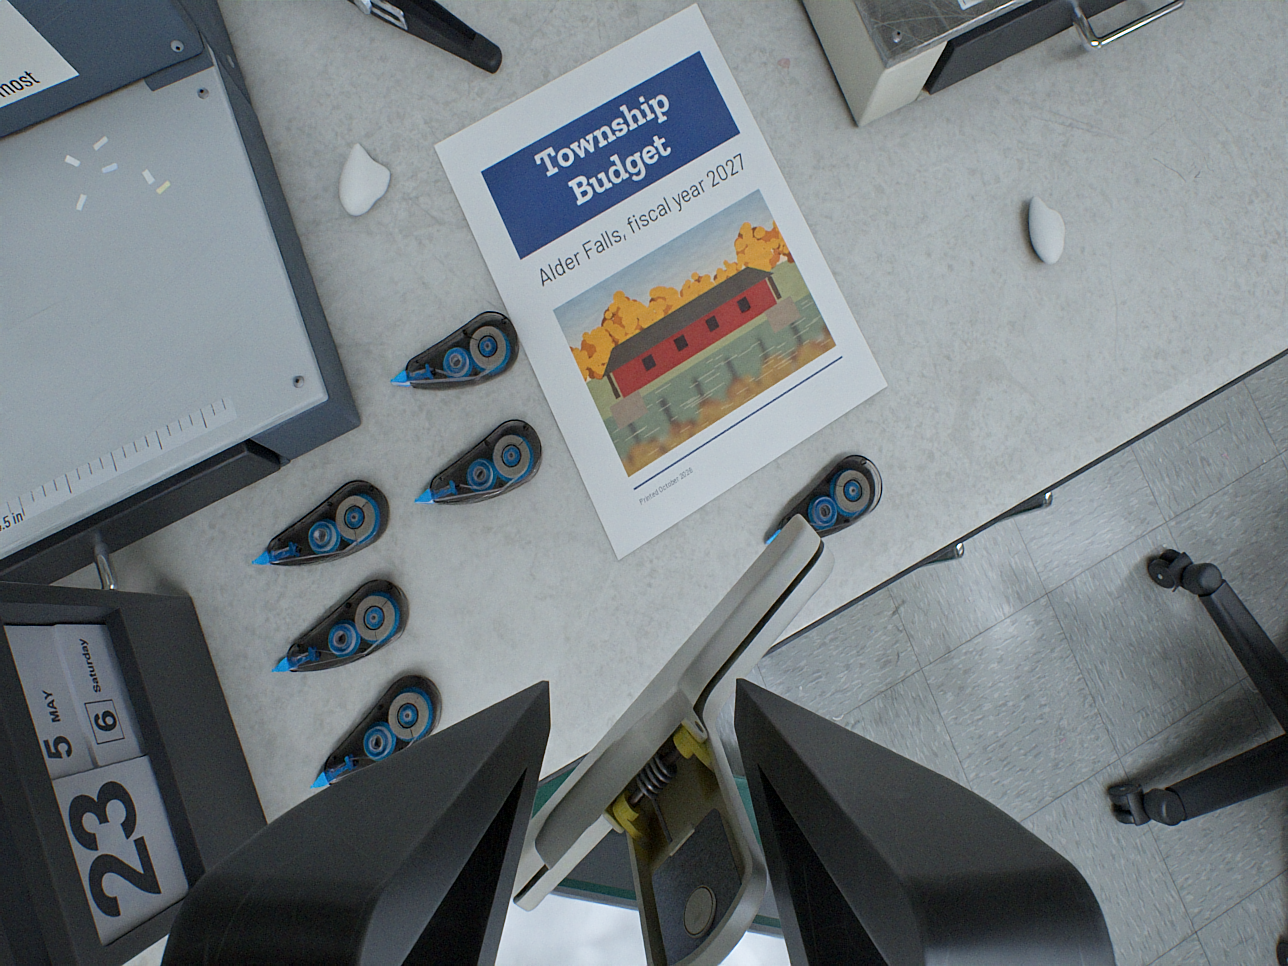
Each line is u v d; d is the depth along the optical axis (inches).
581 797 4.43
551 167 18.63
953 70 18.43
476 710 16.72
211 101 15.70
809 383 18.23
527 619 17.08
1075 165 19.62
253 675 16.54
